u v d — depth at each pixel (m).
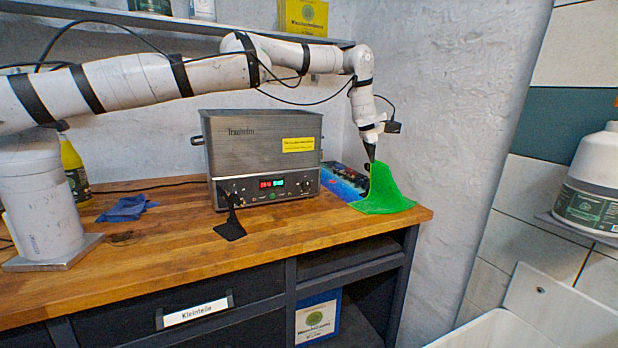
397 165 1.011
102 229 0.641
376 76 1.066
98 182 0.950
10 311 0.410
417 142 0.914
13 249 0.555
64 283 0.470
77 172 0.712
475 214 0.752
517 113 0.629
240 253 0.573
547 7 0.550
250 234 0.646
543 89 0.549
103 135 0.914
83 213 0.712
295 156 0.774
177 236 0.625
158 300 0.536
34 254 0.491
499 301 0.688
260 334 0.696
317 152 0.802
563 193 0.464
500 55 0.645
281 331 0.727
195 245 0.594
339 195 0.899
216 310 0.561
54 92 0.419
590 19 0.474
